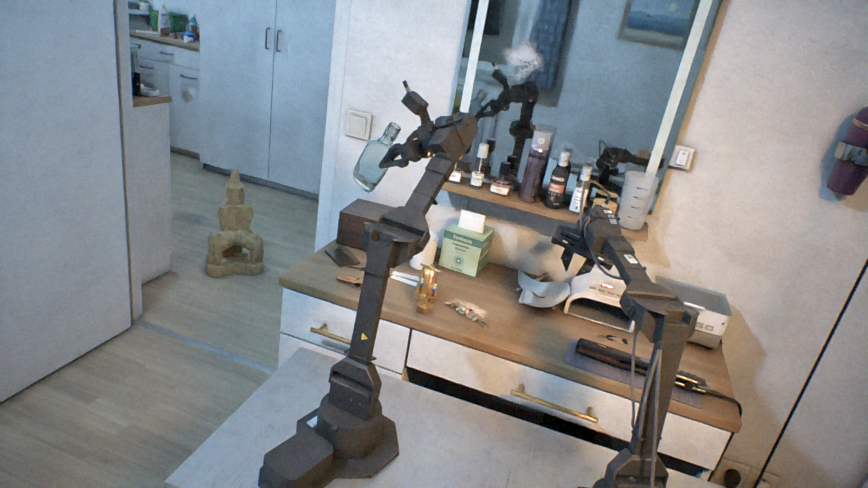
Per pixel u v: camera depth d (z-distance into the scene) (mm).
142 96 2515
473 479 1122
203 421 2014
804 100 1380
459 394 1991
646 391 931
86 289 2153
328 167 1862
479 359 1367
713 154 1483
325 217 1929
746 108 1425
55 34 1770
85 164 2000
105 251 2191
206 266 2958
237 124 4140
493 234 1754
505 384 1367
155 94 2546
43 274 1959
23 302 1915
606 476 996
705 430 1242
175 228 3386
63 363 2144
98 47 1924
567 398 1325
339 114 1787
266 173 4198
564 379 1312
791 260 1507
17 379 1974
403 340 1420
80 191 2011
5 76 1661
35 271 1927
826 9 1309
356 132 1776
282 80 3907
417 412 1276
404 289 1522
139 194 2593
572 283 1602
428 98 1678
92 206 2077
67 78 1848
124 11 2036
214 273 2928
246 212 2965
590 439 1435
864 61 1318
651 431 965
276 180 4190
